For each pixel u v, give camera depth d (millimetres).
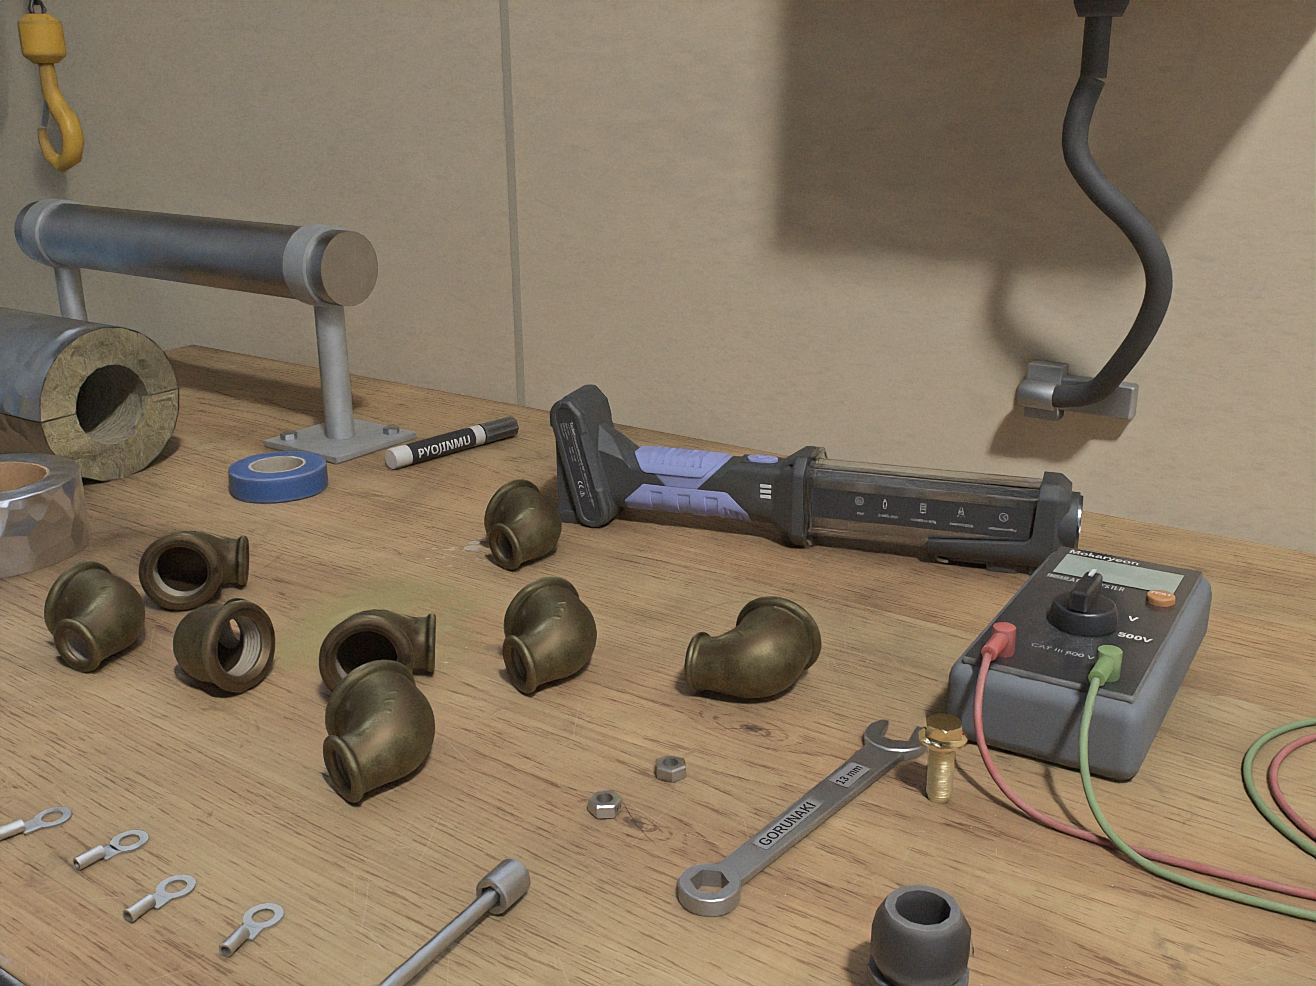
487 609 749
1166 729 610
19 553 801
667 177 1057
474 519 896
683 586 780
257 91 1315
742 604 753
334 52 1237
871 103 938
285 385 1271
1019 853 516
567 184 1118
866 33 925
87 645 662
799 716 625
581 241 1126
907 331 971
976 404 954
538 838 528
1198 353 854
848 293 990
